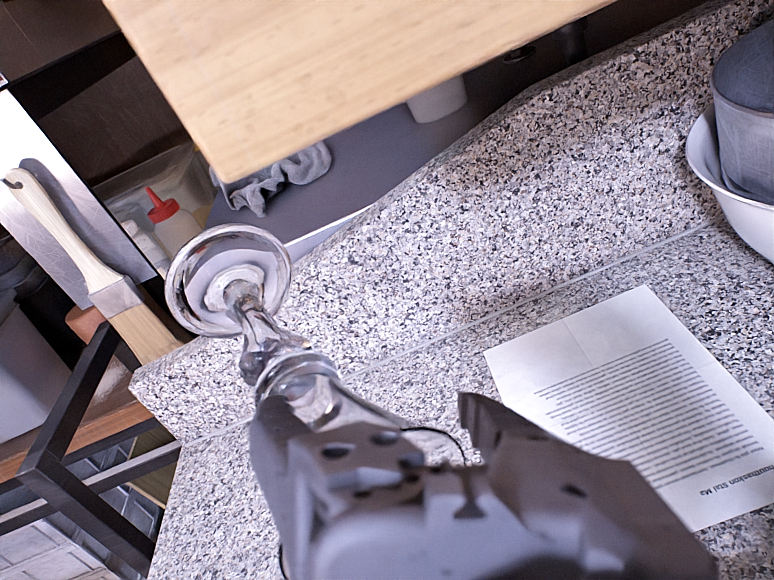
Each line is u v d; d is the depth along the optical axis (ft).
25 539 3.516
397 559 0.279
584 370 1.639
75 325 3.386
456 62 0.455
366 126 2.616
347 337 1.970
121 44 2.991
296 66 0.442
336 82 0.452
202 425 2.091
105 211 1.980
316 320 1.917
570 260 1.923
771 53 1.529
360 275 1.848
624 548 0.284
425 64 0.453
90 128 4.727
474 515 0.281
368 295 1.892
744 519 1.169
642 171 1.785
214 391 2.017
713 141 1.565
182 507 1.880
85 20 2.310
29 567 3.630
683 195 1.848
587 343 1.714
